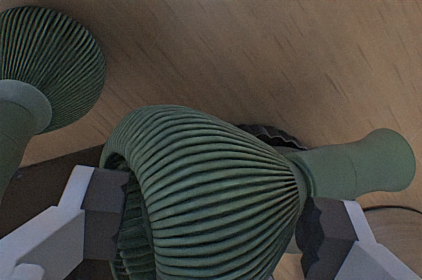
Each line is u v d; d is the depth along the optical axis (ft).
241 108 0.884
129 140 0.359
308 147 0.964
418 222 1.056
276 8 0.771
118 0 0.732
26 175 0.873
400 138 0.566
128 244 0.439
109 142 0.400
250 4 0.761
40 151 0.890
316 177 0.470
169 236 0.310
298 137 0.944
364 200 1.082
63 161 0.878
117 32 0.764
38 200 0.788
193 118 0.366
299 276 1.232
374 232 1.024
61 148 0.891
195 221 0.349
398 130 0.964
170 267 0.310
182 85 0.838
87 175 0.348
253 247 0.338
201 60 0.812
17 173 0.881
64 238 0.305
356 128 0.948
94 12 0.739
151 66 0.808
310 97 0.888
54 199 0.777
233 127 0.405
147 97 0.845
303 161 0.480
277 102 0.886
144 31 0.768
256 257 0.338
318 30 0.804
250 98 0.873
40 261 0.288
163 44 0.786
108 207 0.323
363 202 1.085
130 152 0.351
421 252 0.963
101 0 0.729
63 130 0.867
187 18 0.763
